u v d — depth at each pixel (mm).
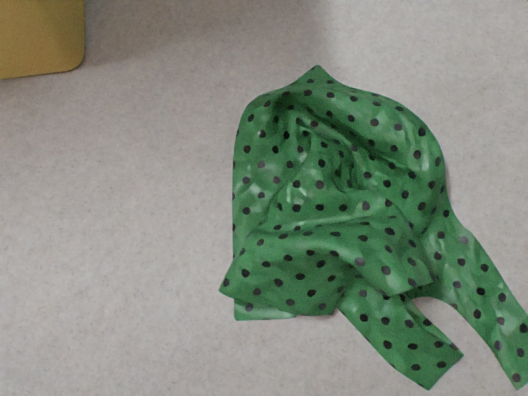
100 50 578
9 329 481
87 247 504
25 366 470
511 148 524
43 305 487
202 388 459
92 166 532
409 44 568
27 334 479
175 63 569
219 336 473
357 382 456
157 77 564
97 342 475
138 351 471
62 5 513
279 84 557
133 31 585
